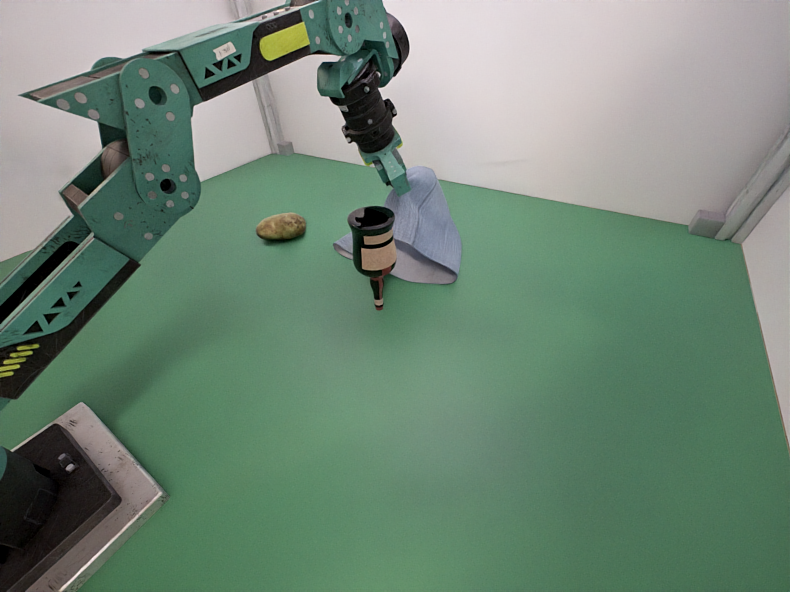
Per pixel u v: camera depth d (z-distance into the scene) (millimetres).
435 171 894
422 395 402
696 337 445
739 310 478
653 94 575
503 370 423
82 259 239
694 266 559
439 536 294
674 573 267
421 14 696
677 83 551
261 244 693
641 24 535
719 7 483
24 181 688
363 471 339
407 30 728
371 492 324
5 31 604
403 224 535
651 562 273
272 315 525
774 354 406
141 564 291
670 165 618
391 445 358
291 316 521
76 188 252
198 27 852
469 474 331
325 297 552
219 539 302
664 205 659
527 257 605
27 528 278
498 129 745
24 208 701
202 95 257
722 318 468
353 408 394
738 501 301
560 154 707
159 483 341
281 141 1133
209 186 957
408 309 518
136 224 261
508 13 618
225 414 397
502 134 747
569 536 289
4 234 690
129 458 345
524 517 301
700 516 294
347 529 302
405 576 275
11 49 617
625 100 599
